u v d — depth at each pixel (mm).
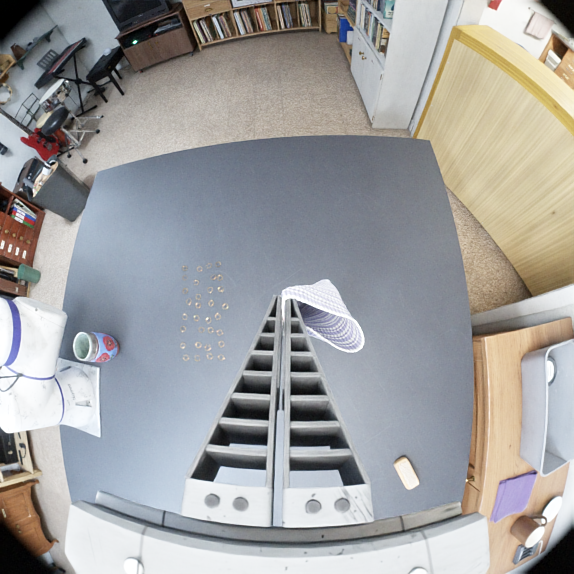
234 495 57
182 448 561
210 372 609
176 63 2278
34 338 402
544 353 431
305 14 1967
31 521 857
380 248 648
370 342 592
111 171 832
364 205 683
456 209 1471
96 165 1926
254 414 95
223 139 1789
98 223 770
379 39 1141
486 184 1140
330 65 1960
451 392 537
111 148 1959
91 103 2339
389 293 617
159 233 725
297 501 57
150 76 2271
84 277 720
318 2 1808
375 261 641
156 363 626
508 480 425
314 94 1845
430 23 817
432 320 588
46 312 442
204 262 685
